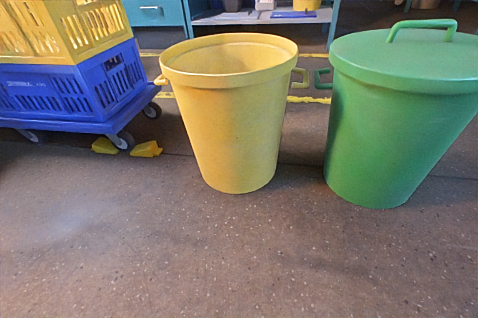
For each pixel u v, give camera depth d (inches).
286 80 24.06
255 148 26.60
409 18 103.46
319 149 37.96
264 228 27.50
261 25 108.66
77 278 24.19
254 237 26.68
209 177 31.20
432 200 29.31
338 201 29.90
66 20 28.33
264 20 73.88
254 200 30.72
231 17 76.90
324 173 32.72
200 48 30.12
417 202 29.19
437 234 25.87
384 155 23.05
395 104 19.53
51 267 25.25
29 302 22.77
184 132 43.71
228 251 25.57
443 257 23.96
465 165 33.64
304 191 31.45
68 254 26.27
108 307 21.99
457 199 29.26
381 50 20.58
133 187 33.61
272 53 29.24
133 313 21.50
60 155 40.32
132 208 30.73
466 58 18.10
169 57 27.01
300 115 46.20
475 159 34.47
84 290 23.26
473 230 26.06
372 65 18.93
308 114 46.34
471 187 30.59
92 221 29.48
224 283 23.06
